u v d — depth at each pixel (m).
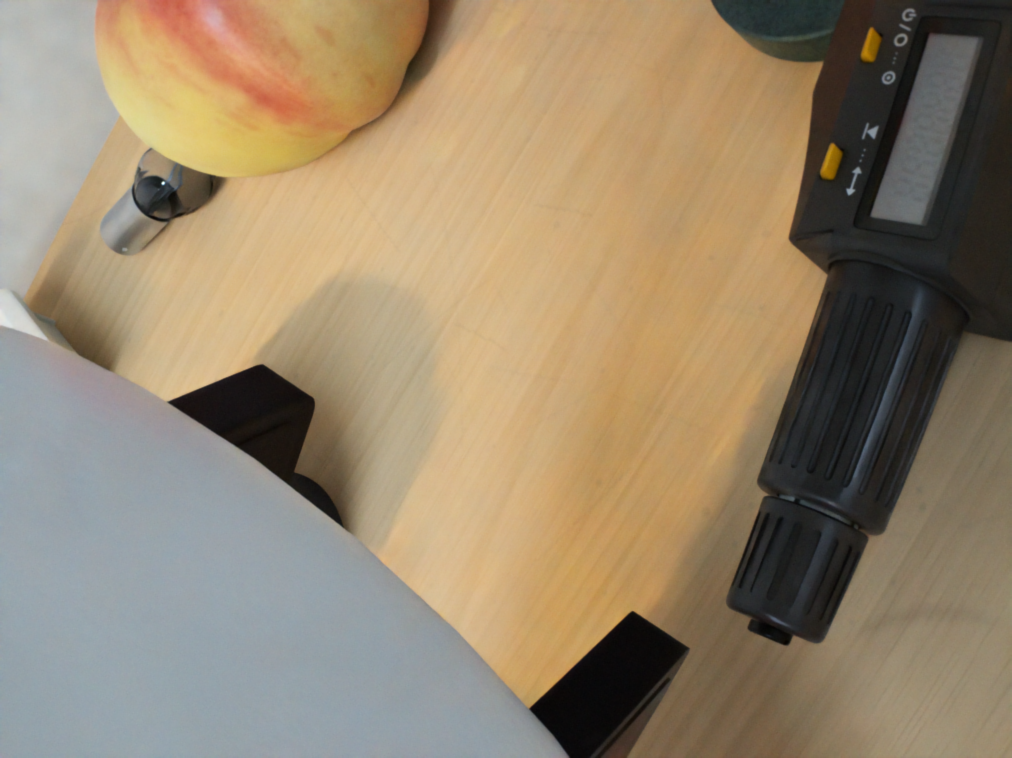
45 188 0.440
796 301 0.224
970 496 0.191
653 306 0.247
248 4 0.272
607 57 0.276
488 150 0.294
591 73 0.278
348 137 0.335
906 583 0.195
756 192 0.237
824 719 0.198
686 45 0.260
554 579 0.245
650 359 0.244
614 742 0.069
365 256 0.314
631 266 0.254
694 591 0.223
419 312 0.295
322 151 0.317
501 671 0.248
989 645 0.182
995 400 0.192
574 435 0.252
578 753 0.065
